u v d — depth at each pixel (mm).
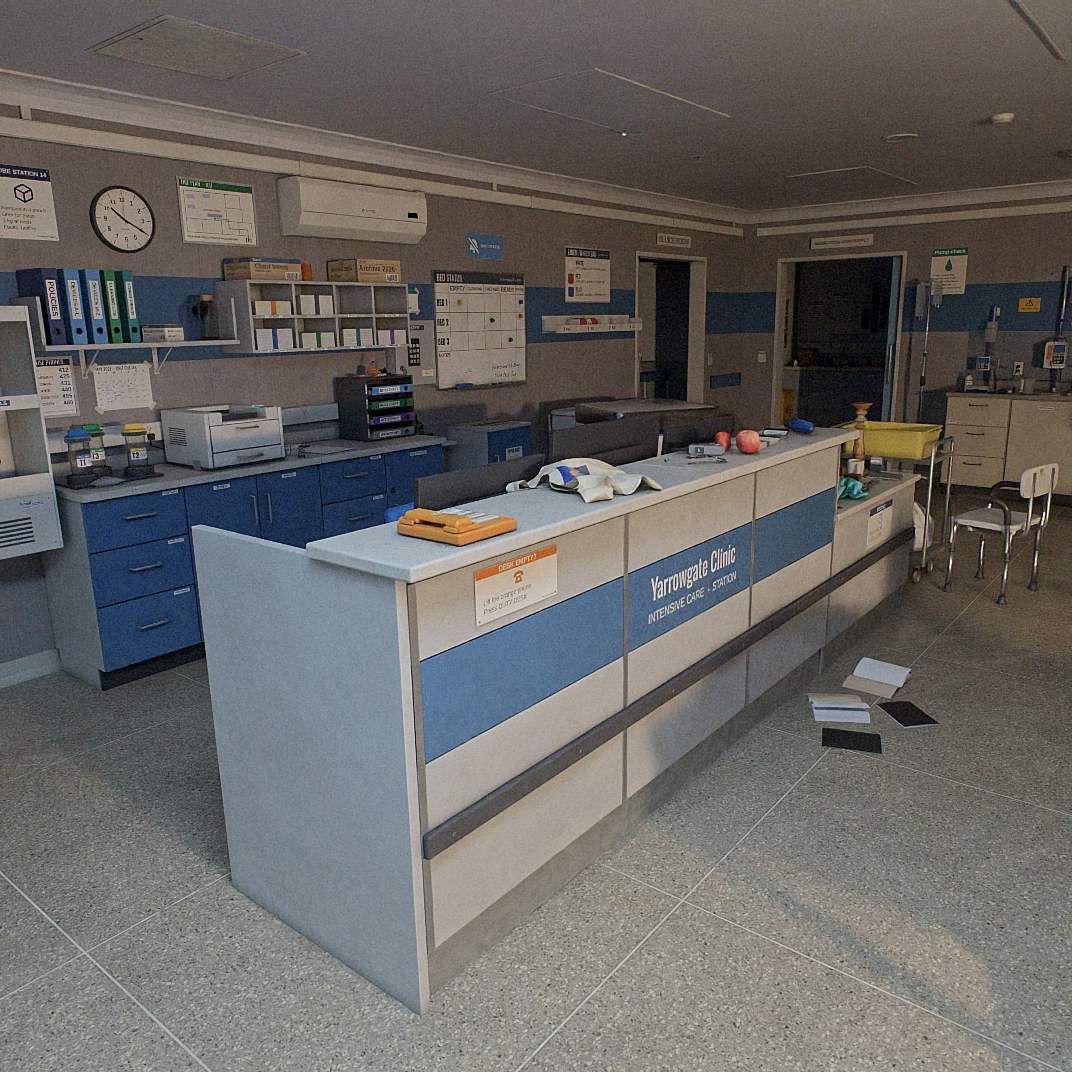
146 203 4120
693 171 6301
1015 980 2084
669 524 2601
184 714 3600
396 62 3535
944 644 4206
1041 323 7432
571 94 4057
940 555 5752
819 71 3779
